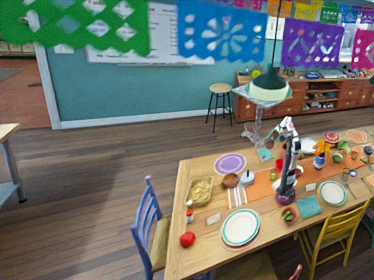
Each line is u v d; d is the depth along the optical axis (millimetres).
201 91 3727
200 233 1476
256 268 1585
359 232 2430
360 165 2404
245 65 3946
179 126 3478
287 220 1639
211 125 3654
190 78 3568
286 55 794
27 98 3405
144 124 3367
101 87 3040
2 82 3648
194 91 3671
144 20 567
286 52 792
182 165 1957
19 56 4412
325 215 1774
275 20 3922
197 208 1628
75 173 2431
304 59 828
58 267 1702
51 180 2309
